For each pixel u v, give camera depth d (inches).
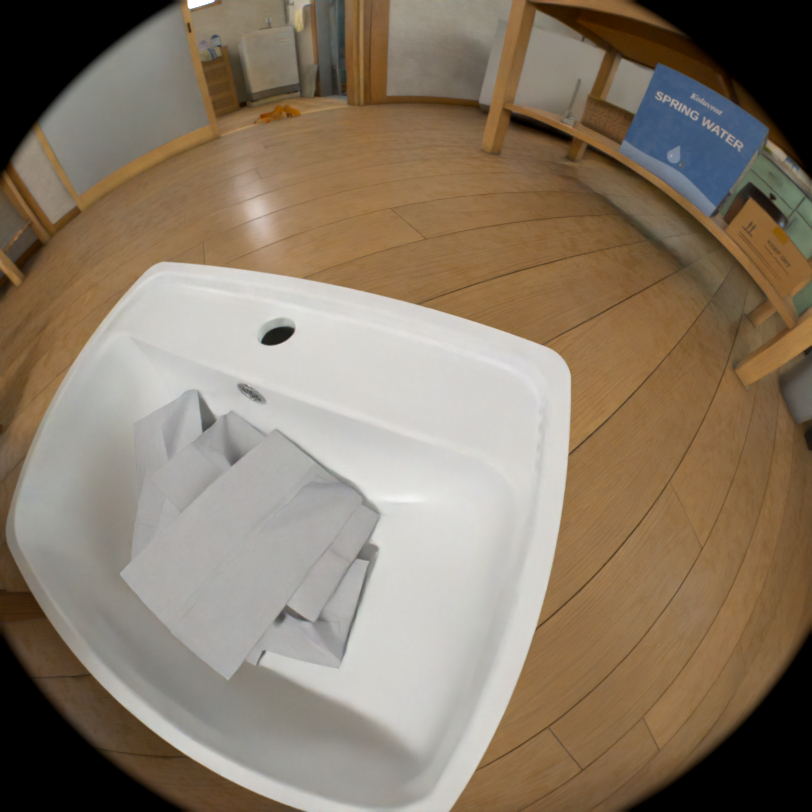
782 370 20.01
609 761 4.75
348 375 7.87
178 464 7.37
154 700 2.94
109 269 18.35
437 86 52.57
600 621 9.23
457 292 16.95
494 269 18.29
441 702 5.04
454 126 40.58
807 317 7.59
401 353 8.46
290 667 6.22
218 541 6.21
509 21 12.53
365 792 2.69
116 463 8.39
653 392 14.93
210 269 9.19
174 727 2.52
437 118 44.17
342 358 8.17
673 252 26.14
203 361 7.75
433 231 19.91
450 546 8.32
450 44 38.95
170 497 6.57
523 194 25.41
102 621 4.23
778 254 9.20
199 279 9.17
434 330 8.36
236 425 9.27
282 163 27.34
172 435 8.72
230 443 8.58
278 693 5.47
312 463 9.15
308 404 7.57
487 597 6.26
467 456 7.21
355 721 5.19
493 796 4.66
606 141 21.01
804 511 10.39
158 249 19.12
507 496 7.12
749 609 7.65
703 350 17.68
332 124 38.53
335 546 7.67
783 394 17.31
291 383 7.56
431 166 26.99
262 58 50.72
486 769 5.74
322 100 61.54
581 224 23.85
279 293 8.84
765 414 15.49
